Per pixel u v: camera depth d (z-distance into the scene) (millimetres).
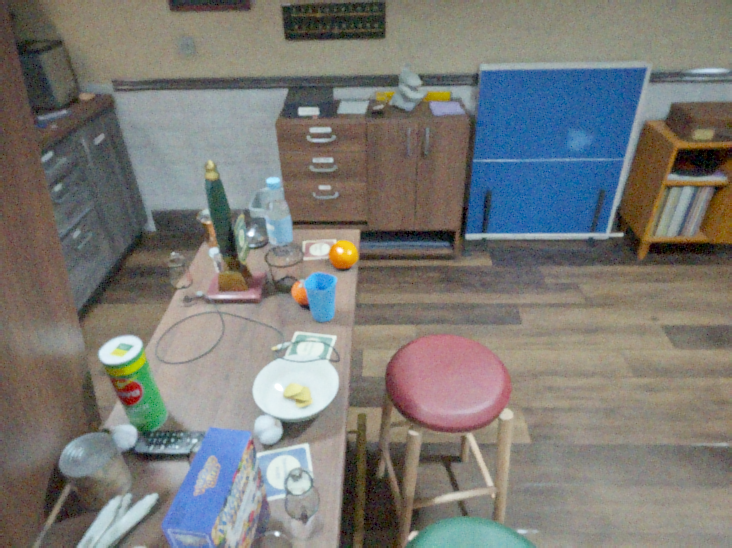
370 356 2434
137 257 3188
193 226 3403
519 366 2360
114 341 878
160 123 3023
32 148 629
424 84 2836
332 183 2757
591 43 2714
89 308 2780
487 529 1050
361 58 2785
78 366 829
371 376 2329
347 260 1313
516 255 3114
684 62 2757
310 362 1017
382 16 2648
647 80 2712
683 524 1743
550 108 2800
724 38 2684
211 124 3019
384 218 2873
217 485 625
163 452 881
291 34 2708
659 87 2835
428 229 2908
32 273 666
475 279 2922
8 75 568
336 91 2891
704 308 2669
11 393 656
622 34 2685
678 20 2641
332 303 1159
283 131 2597
